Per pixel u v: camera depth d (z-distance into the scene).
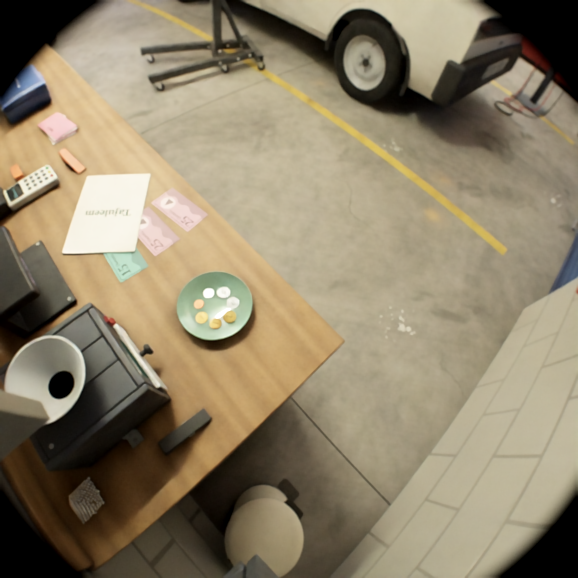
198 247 0.679
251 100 2.374
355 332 1.599
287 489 1.218
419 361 1.566
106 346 0.439
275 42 2.876
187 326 0.579
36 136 0.792
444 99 1.997
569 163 2.603
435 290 1.765
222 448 0.512
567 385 0.899
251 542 0.850
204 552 0.877
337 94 2.539
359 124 2.376
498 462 0.911
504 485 0.801
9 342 0.542
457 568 0.670
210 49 2.531
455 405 1.482
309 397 1.433
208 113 2.252
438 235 1.952
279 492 1.162
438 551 0.791
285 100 2.418
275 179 2.011
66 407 0.361
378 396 1.467
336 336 0.622
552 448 0.746
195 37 2.803
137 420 0.478
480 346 1.639
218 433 0.522
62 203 0.695
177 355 0.572
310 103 2.432
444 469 1.153
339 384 1.474
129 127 0.832
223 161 2.037
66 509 0.437
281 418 1.380
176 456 0.498
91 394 0.407
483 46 1.815
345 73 2.416
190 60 2.586
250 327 0.611
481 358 1.608
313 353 0.601
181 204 0.725
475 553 0.668
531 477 0.733
